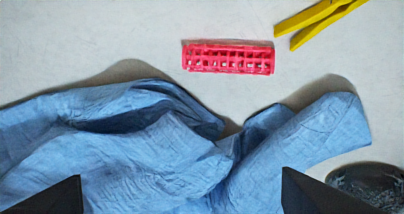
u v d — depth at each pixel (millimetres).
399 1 461
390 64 505
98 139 552
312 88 536
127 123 573
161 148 530
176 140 527
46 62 555
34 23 524
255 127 577
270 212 570
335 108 511
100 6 501
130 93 522
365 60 506
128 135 536
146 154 534
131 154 544
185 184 558
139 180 545
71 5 504
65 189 157
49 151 576
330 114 511
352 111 533
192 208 621
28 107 594
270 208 565
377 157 590
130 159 552
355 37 490
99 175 569
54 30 526
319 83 530
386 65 507
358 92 532
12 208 145
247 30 499
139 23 508
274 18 486
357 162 599
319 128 514
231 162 551
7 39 541
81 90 558
